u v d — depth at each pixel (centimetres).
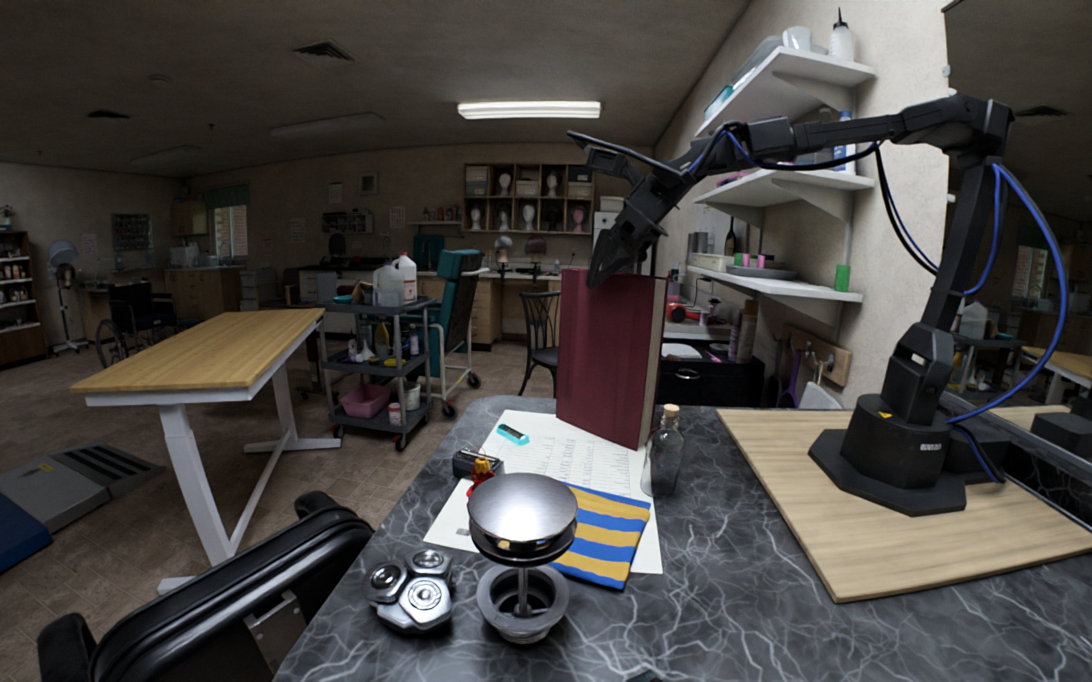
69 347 296.4
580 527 33.3
